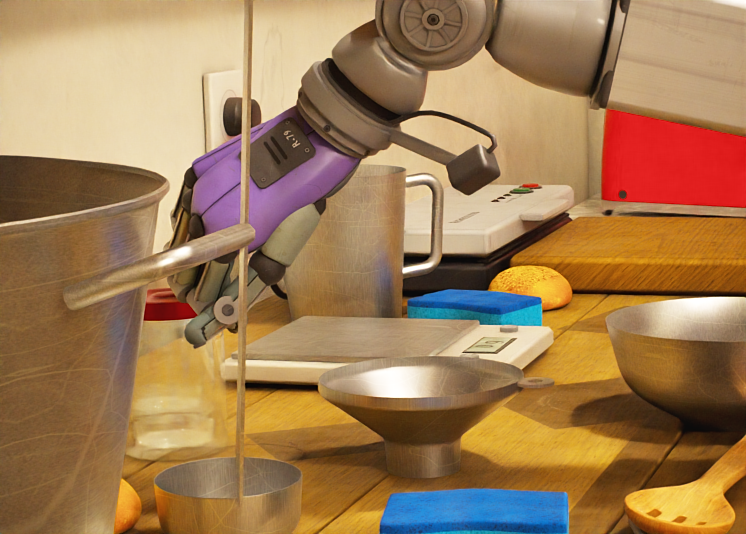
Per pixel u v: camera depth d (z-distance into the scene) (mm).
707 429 1416
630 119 2752
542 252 2012
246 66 1006
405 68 1194
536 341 1649
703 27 1170
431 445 1307
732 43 1171
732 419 1390
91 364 774
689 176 2711
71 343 759
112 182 902
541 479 1299
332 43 2240
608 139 2780
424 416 1270
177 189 1850
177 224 1255
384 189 1812
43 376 749
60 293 746
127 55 1746
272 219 1218
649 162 2743
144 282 731
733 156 2670
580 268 1975
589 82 1188
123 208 765
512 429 1437
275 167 1221
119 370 801
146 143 1785
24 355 739
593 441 1394
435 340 1626
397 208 1830
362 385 1369
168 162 1830
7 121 1548
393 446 1316
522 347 1614
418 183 1870
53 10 1616
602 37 1174
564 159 3308
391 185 1818
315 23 2188
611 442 1390
